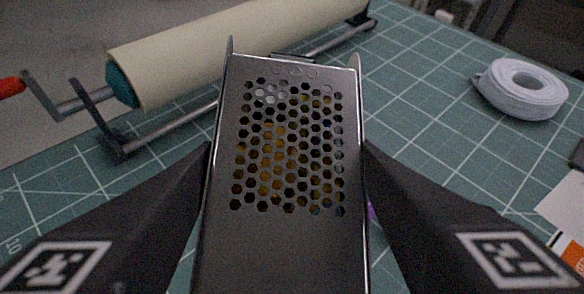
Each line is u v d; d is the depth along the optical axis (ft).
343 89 0.507
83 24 8.399
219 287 0.369
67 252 0.219
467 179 1.856
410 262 0.294
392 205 0.343
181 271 1.435
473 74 2.574
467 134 2.107
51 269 0.204
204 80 1.861
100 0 9.345
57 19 8.512
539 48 7.219
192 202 0.379
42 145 5.607
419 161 1.932
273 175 0.432
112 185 1.722
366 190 0.448
